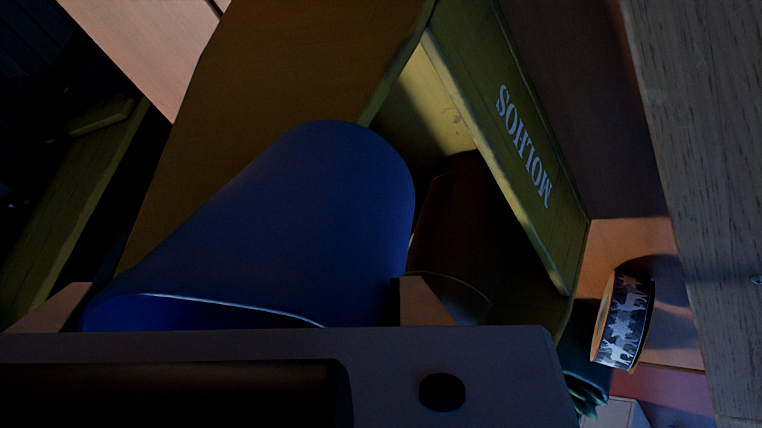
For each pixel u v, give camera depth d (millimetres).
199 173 327
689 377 700
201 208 184
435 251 462
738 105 327
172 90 568
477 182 483
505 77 398
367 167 205
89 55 1871
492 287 467
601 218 526
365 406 100
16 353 112
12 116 3018
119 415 70
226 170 319
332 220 175
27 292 1430
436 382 101
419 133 496
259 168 198
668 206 406
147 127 2724
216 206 179
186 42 510
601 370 616
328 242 166
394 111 484
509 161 406
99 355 112
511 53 405
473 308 450
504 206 484
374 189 197
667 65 321
